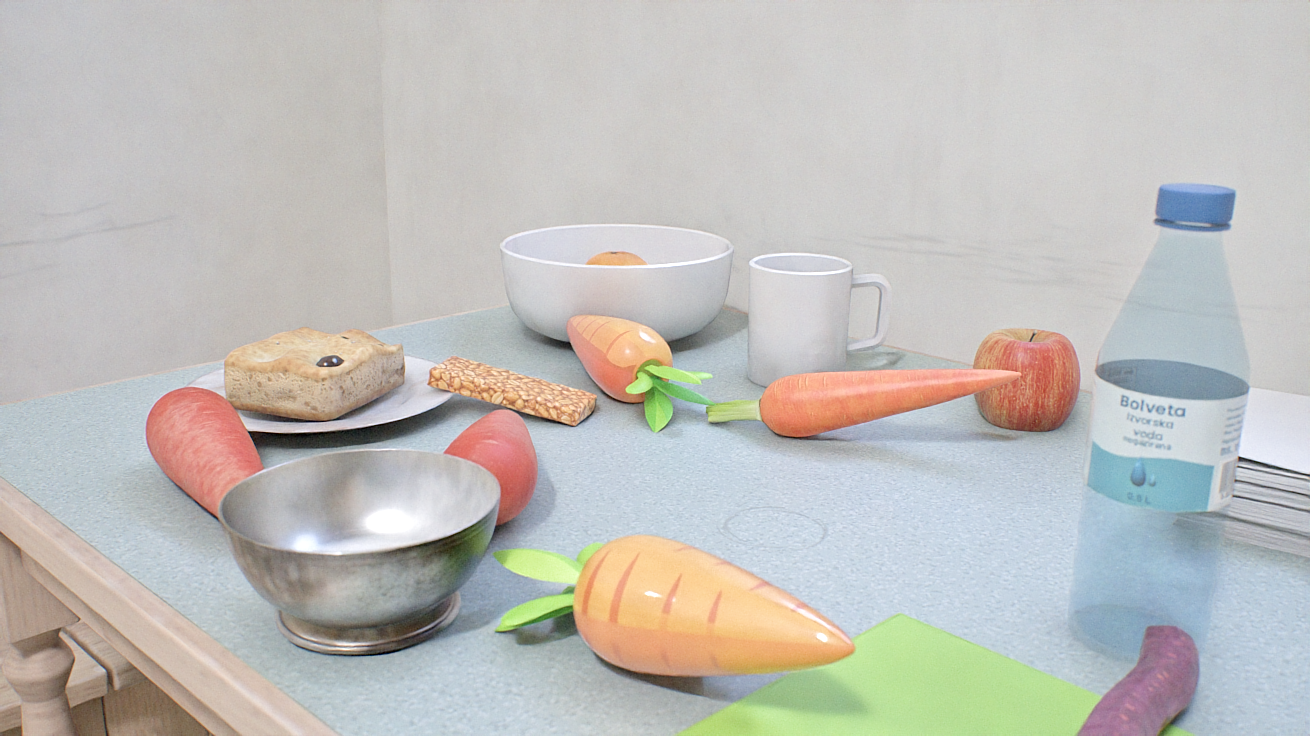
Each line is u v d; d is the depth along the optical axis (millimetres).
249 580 545
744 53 1183
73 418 870
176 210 1463
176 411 729
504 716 509
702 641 494
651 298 1008
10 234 1335
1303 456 687
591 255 1191
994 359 865
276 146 1538
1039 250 1006
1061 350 855
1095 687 537
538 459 803
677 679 539
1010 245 1023
